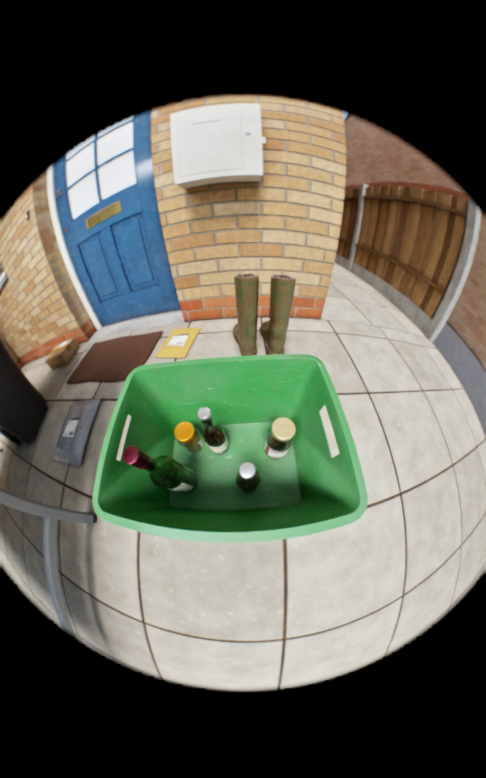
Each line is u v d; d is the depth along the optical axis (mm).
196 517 298
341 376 715
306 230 576
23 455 437
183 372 400
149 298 1012
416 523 306
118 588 218
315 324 969
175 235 586
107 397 683
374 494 414
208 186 395
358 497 208
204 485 471
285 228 581
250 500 443
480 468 295
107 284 854
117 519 186
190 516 304
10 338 691
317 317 1000
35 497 327
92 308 970
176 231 569
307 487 406
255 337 714
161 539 364
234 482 476
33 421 510
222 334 914
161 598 233
